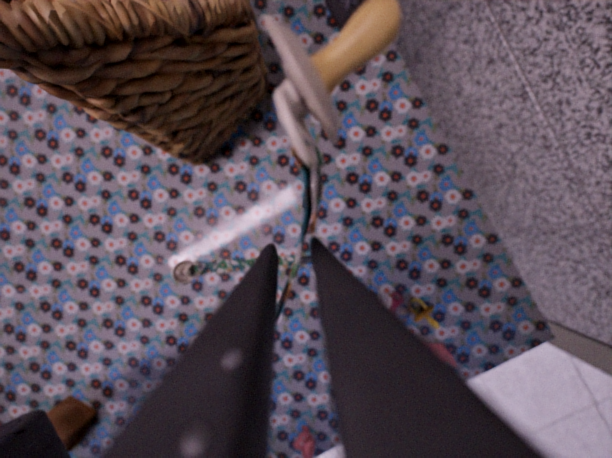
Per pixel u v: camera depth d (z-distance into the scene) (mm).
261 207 365
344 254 365
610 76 345
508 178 590
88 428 406
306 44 345
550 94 421
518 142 519
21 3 122
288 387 385
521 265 709
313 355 379
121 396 399
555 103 421
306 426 386
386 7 55
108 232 379
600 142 393
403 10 614
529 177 538
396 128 348
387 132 349
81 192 376
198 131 286
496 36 450
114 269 383
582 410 1192
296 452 393
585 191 452
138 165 369
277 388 386
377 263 364
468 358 369
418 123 346
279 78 350
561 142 444
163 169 367
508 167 574
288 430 391
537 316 360
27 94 368
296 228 365
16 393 407
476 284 360
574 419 1197
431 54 605
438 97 659
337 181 357
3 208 383
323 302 61
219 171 364
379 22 57
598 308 555
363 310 55
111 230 378
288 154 358
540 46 399
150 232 376
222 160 362
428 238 358
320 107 57
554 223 542
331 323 54
